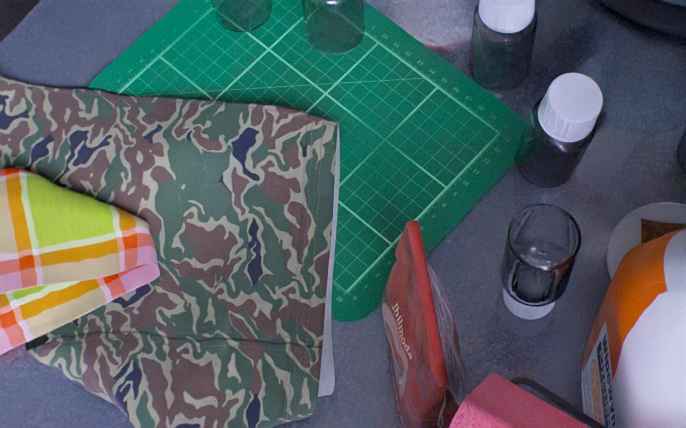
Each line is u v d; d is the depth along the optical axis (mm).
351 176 767
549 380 712
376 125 781
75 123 787
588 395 679
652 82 789
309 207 755
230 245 744
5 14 1924
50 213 745
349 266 743
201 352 707
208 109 775
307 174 762
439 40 808
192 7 822
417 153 772
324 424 707
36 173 774
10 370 727
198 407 686
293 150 766
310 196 758
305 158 765
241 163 759
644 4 798
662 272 545
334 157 766
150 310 724
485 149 771
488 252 746
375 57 801
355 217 756
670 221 743
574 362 716
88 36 820
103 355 704
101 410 716
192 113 775
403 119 782
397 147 774
